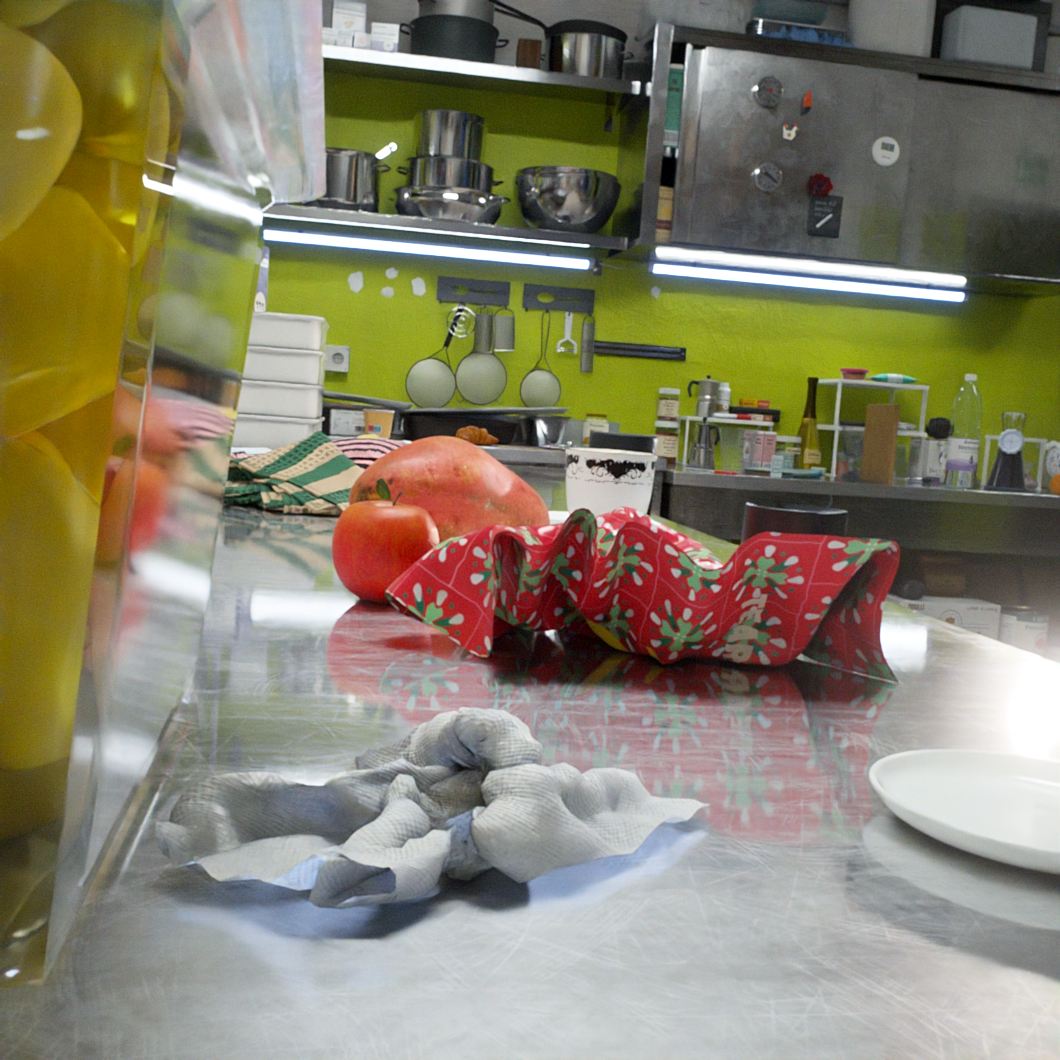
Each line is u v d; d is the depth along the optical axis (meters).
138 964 0.234
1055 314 4.348
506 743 0.301
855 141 3.749
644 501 0.980
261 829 0.286
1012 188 3.883
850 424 4.005
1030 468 4.402
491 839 0.275
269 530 0.982
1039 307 4.335
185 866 0.278
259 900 0.268
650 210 3.665
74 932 0.246
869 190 3.775
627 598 0.557
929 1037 0.228
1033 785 0.391
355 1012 0.222
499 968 0.243
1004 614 3.794
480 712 0.307
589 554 0.521
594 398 4.111
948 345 4.296
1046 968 0.262
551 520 1.164
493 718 0.304
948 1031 0.231
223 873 0.267
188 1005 0.220
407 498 0.781
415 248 3.903
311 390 2.155
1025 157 3.878
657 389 4.143
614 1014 0.228
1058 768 0.394
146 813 0.317
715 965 0.252
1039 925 0.285
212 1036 0.210
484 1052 0.211
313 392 2.158
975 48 3.781
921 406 4.306
